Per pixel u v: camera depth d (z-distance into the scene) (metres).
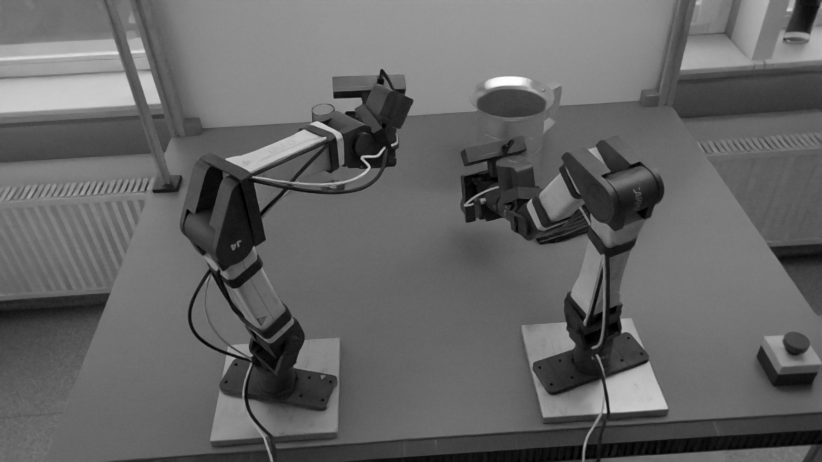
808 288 2.506
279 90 1.903
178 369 1.300
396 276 1.469
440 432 1.173
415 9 1.780
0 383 2.321
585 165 0.998
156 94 2.116
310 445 1.164
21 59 2.208
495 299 1.406
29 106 2.087
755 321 1.335
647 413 1.175
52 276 2.355
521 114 1.698
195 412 1.225
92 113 2.116
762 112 2.232
